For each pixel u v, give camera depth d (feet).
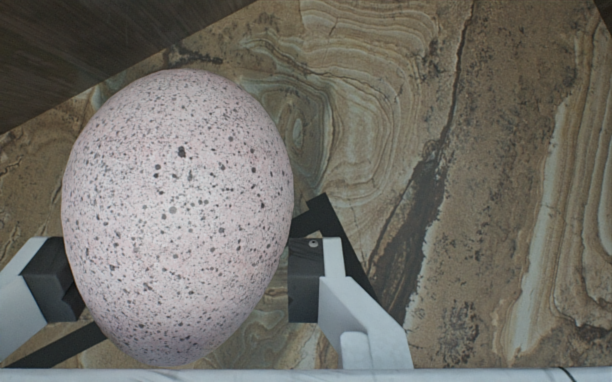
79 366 1.440
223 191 0.280
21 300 0.328
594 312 1.444
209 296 0.292
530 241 1.441
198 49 1.430
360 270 1.439
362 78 1.433
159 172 0.268
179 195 0.268
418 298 1.441
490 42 1.433
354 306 0.297
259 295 0.340
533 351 1.445
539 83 1.435
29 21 0.968
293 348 1.442
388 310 1.442
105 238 0.271
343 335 0.274
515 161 1.437
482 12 1.432
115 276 0.276
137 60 1.410
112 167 0.270
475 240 1.440
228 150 0.287
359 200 1.437
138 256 0.270
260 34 1.430
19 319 0.330
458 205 1.438
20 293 0.325
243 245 0.294
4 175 1.432
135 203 0.266
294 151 1.435
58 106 1.430
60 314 0.350
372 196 1.437
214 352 1.441
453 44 1.432
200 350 0.324
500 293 1.442
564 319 1.444
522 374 0.226
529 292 1.442
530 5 1.432
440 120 1.435
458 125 1.435
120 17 1.130
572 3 1.432
